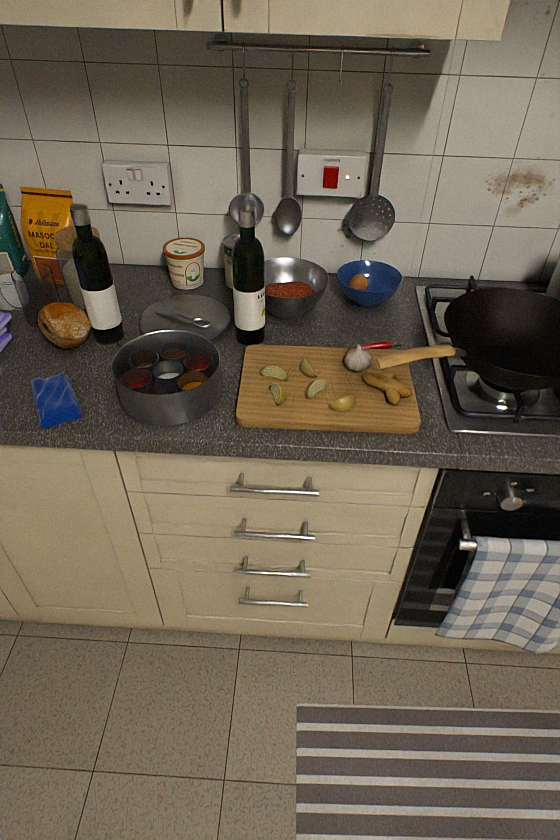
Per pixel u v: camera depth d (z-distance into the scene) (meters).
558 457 0.934
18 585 1.376
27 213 1.225
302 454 0.953
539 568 1.054
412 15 0.764
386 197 1.247
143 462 1.037
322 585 1.298
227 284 1.328
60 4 0.777
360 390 1.025
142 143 1.196
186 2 0.768
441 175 1.208
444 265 1.354
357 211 1.219
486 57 1.055
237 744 1.419
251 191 1.254
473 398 1.033
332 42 1.051
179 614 1.436
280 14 0.771
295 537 1.099
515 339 1.078
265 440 0.949
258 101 1.127
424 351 0.861
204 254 1.368
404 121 1.138
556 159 1.173
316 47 1.025
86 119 1.168
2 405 1.001
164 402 0.931
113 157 1.219
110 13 0.781
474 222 1.276
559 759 1.404
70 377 1.064
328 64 1.076
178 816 1.305
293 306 1.160
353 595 1.334
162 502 1.110
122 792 1.338
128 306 1.254
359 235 1.252
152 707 1.480
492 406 1.017
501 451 0.942
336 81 1.096
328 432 0.967
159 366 1.020
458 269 1.359
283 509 1.104
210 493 1.082
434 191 1.233
